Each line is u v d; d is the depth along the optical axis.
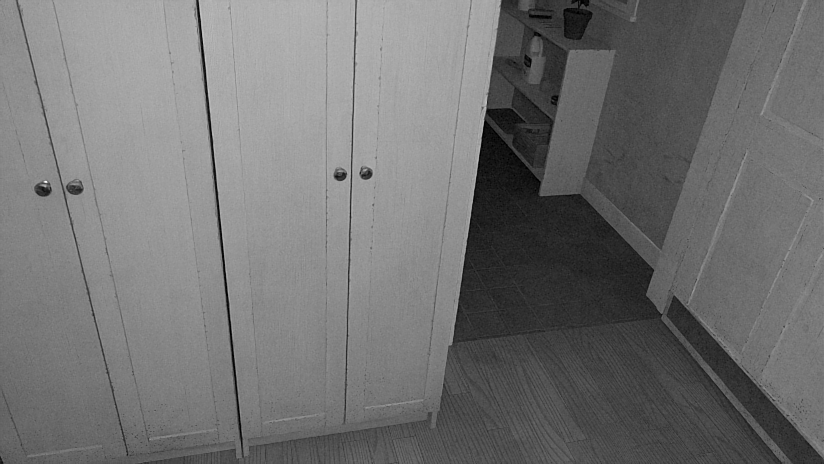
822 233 1.926
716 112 2.401
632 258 3.175
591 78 3.343
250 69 1.360
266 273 1.647
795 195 2.024
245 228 1.552
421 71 1.458
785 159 2.049
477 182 3.769
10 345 1.573
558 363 2.484
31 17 1.199
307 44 1.361
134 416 1.783
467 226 2.234
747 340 2.266
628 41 3.190
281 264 1.644
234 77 1.352
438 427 2.170
